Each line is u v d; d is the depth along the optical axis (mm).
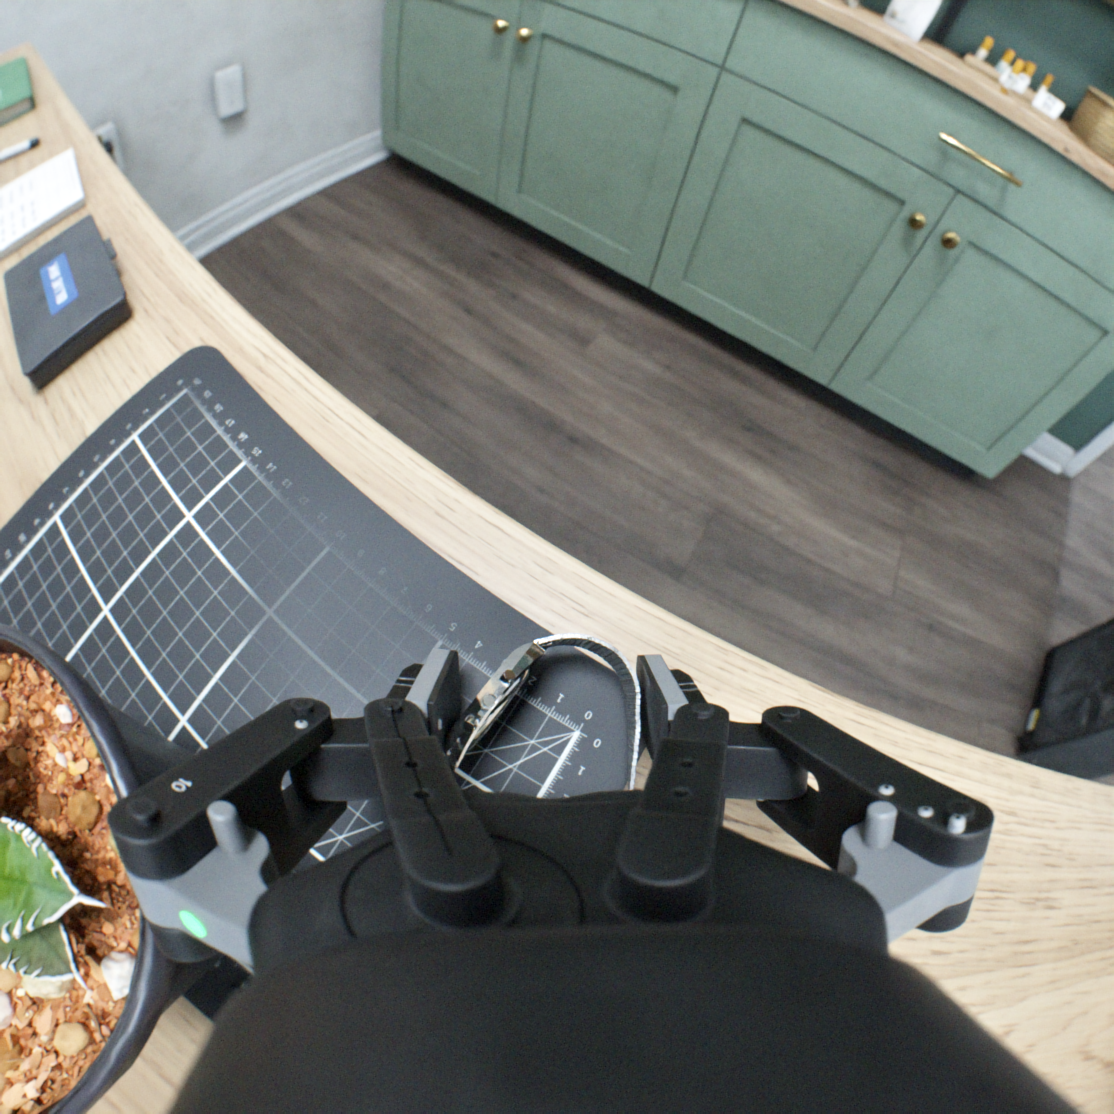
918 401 1248
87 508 96
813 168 1008
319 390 176
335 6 980
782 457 1237
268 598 120
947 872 59
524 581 164
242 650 106
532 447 1023
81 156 175
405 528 156
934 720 905
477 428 1003
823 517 1161
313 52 1006
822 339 1232
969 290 1040
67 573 79
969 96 827
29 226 124
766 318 1263
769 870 56
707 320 1318
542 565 170
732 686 164
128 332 144
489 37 1047
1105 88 955
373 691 119
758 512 1113
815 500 1185
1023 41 970
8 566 62
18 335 95
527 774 122
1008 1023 86
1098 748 748
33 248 126
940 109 850
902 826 68
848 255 1094
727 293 1259
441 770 63
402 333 1075
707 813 63
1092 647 986
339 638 124
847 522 1173
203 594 109
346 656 122
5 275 100
